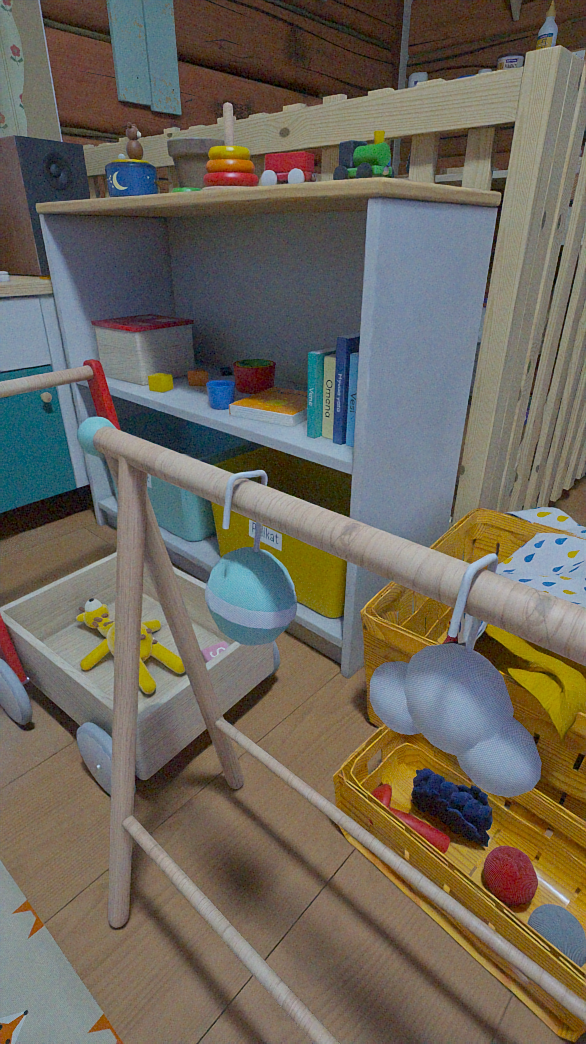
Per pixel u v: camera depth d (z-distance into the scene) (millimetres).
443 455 883
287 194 643
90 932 564
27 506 1448
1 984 522
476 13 2096
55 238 1064
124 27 1499
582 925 567
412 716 287
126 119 1596
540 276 863
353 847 643
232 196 701
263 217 1038
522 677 582
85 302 1147
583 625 211
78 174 1225
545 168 757
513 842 634
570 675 572
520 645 689
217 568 361
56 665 706
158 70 1602
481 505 994
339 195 598
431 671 273
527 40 2018
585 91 768
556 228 844
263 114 1034
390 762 704
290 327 1086
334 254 960
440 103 798
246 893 597
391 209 589
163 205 795
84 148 1439
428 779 647
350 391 746
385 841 600
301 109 952
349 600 818
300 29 1932
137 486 405
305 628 950
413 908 584
